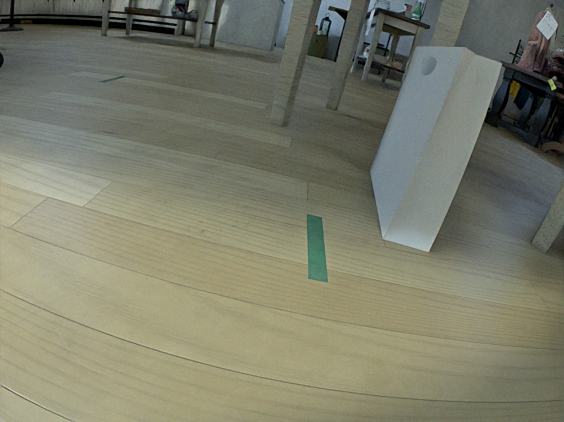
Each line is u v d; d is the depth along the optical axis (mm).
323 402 244
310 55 5404
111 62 1349
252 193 527
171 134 678
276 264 388
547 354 330
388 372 282
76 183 434
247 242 413
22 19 3727
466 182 895
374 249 464
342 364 282
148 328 268
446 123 416
